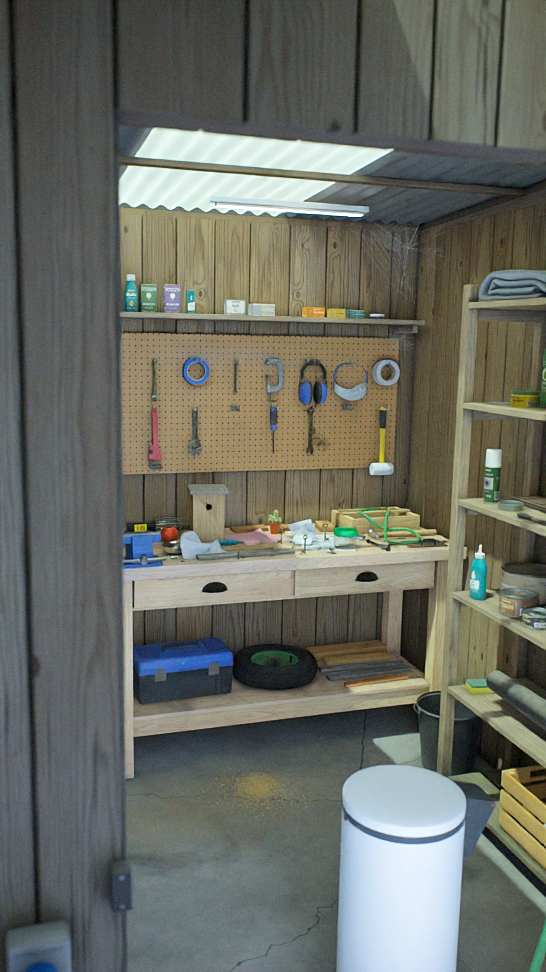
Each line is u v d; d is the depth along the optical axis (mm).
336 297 3912
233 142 2632
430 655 3754
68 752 1273
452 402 3750
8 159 1116
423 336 3981
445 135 1294
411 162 2846
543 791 2939
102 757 1291
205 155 2784
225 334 3784
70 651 1249
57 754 1269
